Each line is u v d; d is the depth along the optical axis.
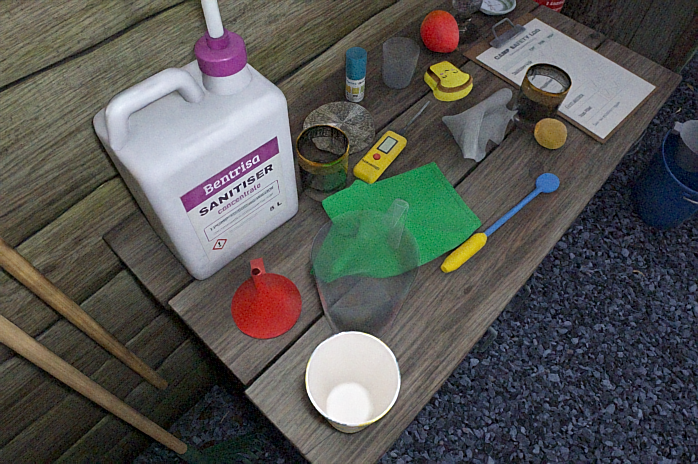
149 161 0.447
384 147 0.748
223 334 0.600
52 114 0.518
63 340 0.761
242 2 0.627
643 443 1.322
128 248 0.666
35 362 0.582
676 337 1.495
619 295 1.576
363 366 0.519
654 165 1.640
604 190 1.826
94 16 0.484
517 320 1.526
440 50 0.889
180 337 1.051
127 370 0.964
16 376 0.724
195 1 0.577
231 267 0.652
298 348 0.593
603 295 1.577
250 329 0.594
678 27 1.657
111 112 0.432
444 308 0.625
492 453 1.307
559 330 1.504
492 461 1.291
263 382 0.569
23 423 0.805
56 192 0.582
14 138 0.501
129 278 0.803
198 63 0.476
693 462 1.290
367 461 0.524
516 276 0.652
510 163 0.763
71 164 0.574
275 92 0.504
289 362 0.583
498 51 0.910
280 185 0.605
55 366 0.607
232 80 0.489
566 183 0.743
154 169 0.447
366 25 0.876
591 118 0.816
